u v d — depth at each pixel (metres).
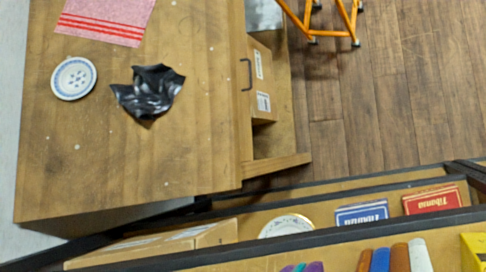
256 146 1.504
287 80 1.564
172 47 0.896
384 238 0.571
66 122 0.856
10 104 0.855
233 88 0.888
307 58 1.773
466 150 1.681
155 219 1.179
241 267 0.561
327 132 1.696
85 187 0.825
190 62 0.888
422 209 0.979
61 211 0.814
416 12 1.827
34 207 0.816
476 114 1.717
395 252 0.520
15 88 0.872
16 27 0.894
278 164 1.204
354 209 0.969
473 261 0.473
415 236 0.572
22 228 0.844
